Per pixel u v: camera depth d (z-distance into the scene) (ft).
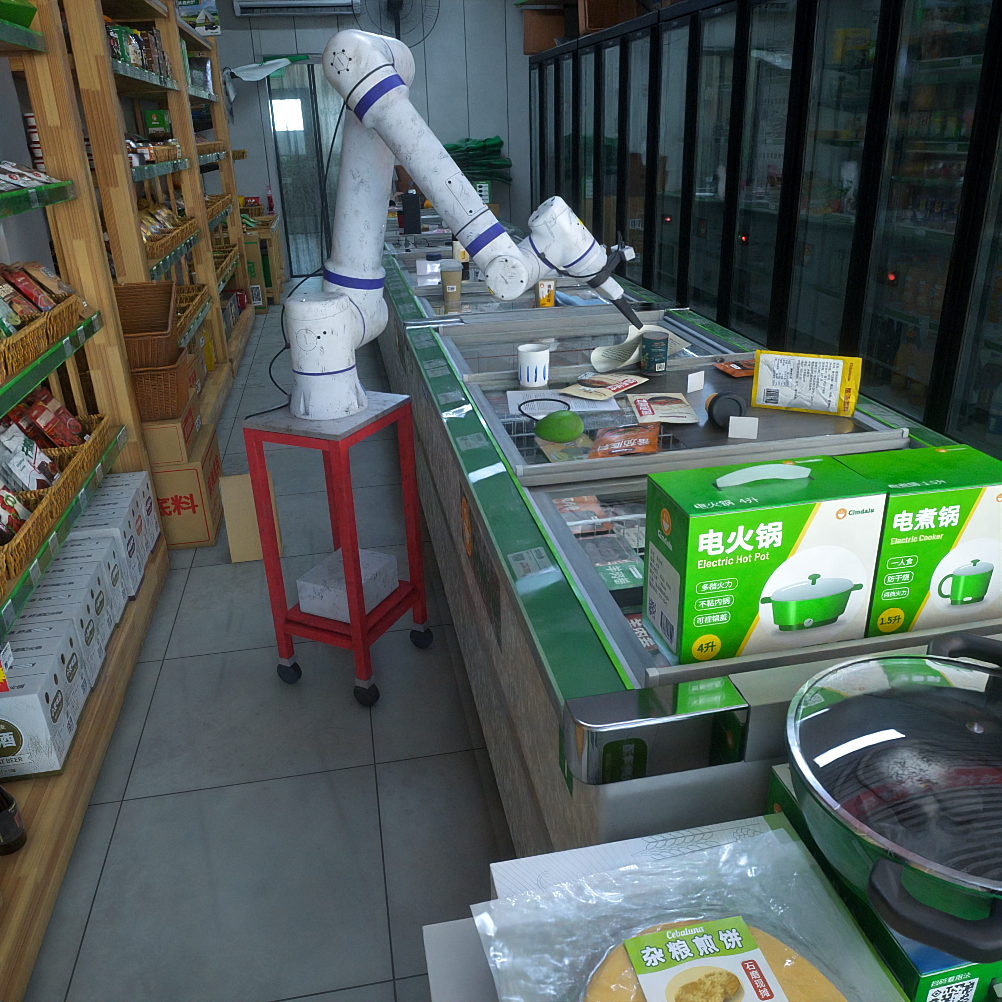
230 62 26.495
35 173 7.895
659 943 2.282
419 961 5.232
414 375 9.819
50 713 6.163
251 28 26.238
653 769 3.124
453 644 8.463
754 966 2.207
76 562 7.802
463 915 5.535
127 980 5.154
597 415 8.343
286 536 10.837
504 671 5.239
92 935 5.457
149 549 9.458
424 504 10.347
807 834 2.846
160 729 7.373
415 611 8.233
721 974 2.190
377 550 10.400
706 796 3.249
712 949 2.259
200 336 16.101
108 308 8.937
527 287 6.369
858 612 3.483
